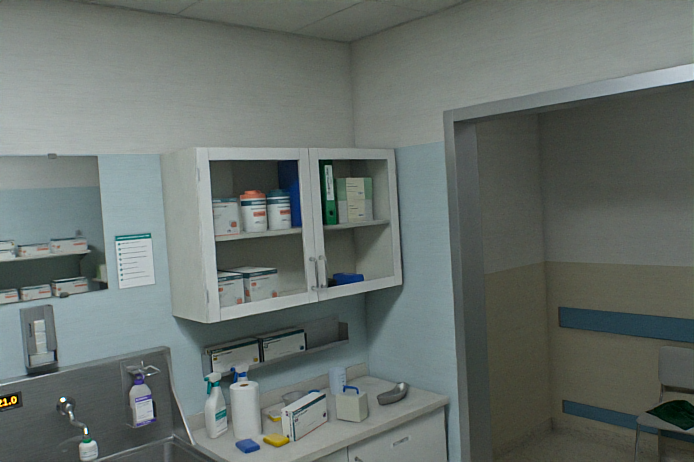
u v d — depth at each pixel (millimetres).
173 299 2517
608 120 4032
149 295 2478
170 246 2496
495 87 2538
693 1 1931
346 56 3194
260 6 2508
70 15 2271
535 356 4398
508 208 4174
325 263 2620
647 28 2049
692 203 3673
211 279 2300
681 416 3442
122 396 2325
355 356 3229
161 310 2512
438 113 2784
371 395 2917
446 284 2832
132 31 2431
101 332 2347
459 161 2745
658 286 3871
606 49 2165
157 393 2419
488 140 4024
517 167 4249
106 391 2284
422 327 2971
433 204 2853
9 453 2059
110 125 2373
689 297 3730
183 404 2574
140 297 2452
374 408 2732
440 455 2829
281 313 2913
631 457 3980
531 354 4363
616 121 3991
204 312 2313
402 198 3003
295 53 2973
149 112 2480
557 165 4346
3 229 2113
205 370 2610
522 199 4289
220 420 2512
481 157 3971
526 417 4320
